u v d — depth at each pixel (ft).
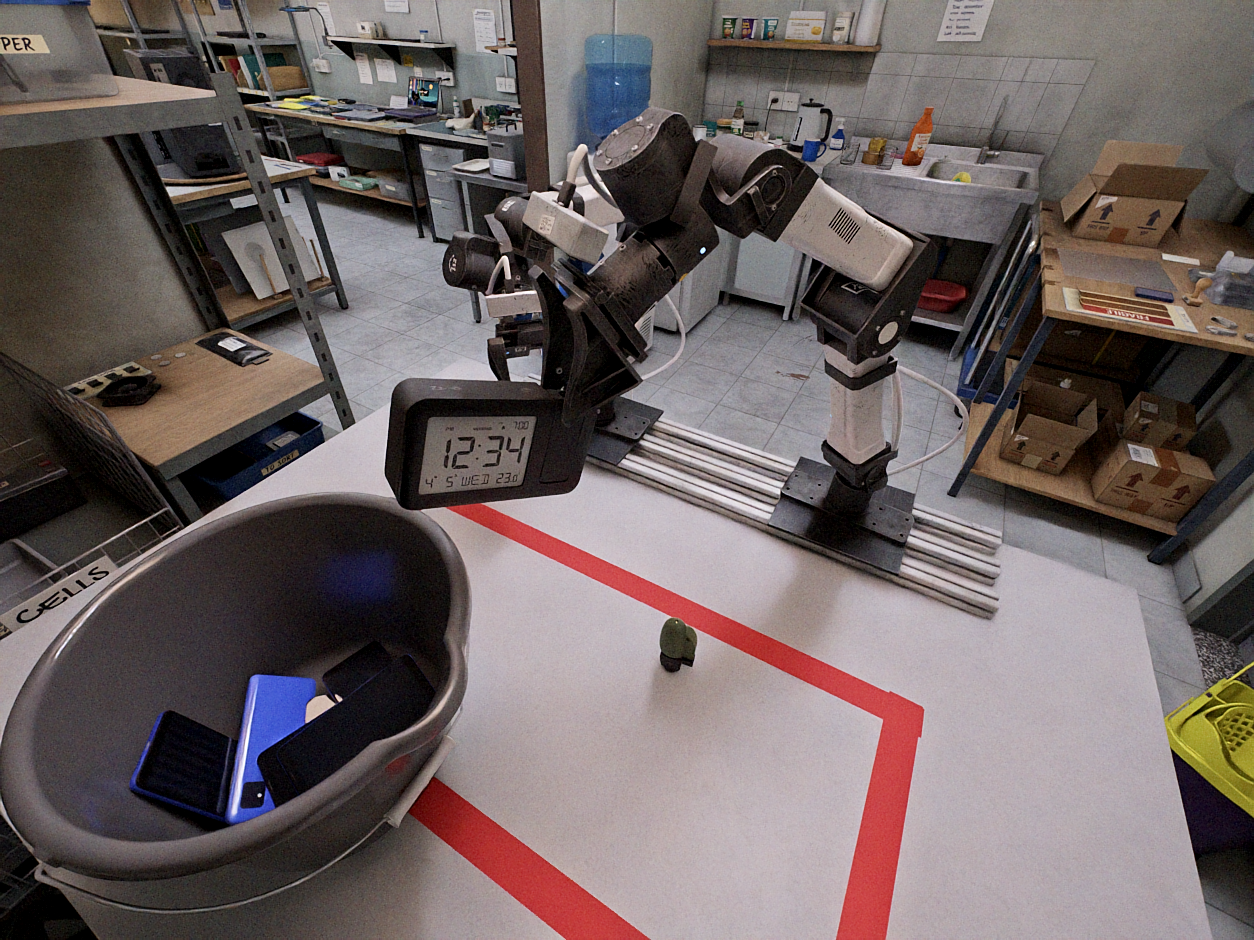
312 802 1.238
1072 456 6.908
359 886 1.760
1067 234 7.185
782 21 9.812
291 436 4.521
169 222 4.146
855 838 1.880
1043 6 8.166
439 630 2.076
